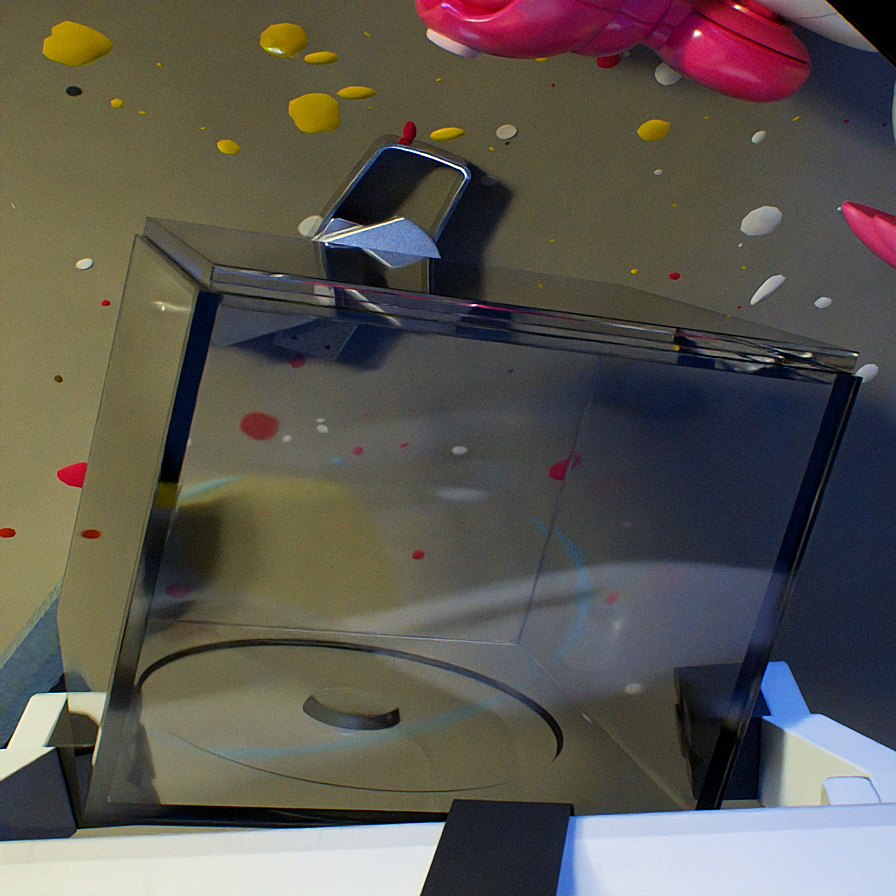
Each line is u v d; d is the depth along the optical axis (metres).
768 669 0.216
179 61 0.253
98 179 0.266
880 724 0.394
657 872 0.162
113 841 0.171
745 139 0.274
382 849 0.167
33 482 0.310
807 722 0.202
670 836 0.167
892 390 0.317
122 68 0.253
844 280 0.297
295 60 0.255
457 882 0.156
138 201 0.270
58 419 0.300
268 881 0.163
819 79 0.267
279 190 0.271
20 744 0.204
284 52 0.253
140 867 0.166
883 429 0.325
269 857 0.166
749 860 0.163
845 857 0.163
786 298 0.299
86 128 0.259
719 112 0.270
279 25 0.250
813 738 0.198
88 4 0.245
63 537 0.321
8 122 0.257
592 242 0.285
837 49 0.264
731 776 0.210
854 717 0.390
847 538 0.346
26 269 0.276
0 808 0.197
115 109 0.257
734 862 0.163
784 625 0.364
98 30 0.248
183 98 0.257
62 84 0.253
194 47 0.251
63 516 0.317
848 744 0.196
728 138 0.273
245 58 0.254
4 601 0.332
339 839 0.170
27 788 0.200
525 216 0.280
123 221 0.272
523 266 0.287
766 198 0.283
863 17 0.171
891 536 0.347
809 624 0.364
